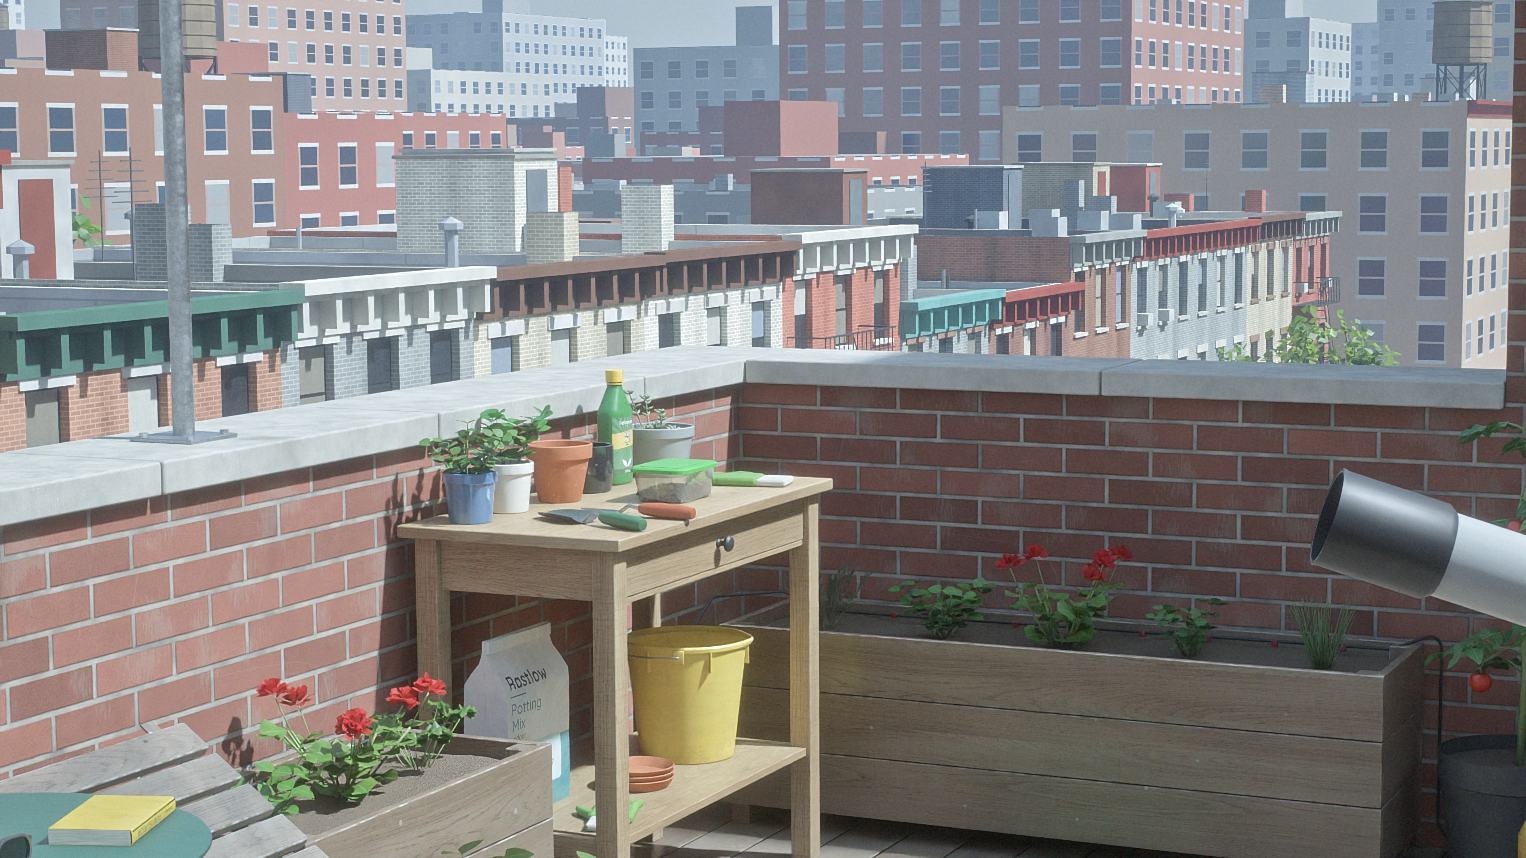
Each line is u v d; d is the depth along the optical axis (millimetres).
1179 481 6216
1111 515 6296
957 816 6061
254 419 5262
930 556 6507
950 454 6456
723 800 6317
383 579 5266
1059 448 6335
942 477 6471
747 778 5689
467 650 5563
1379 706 5617
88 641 4467
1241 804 5769
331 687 5118
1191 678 5788
